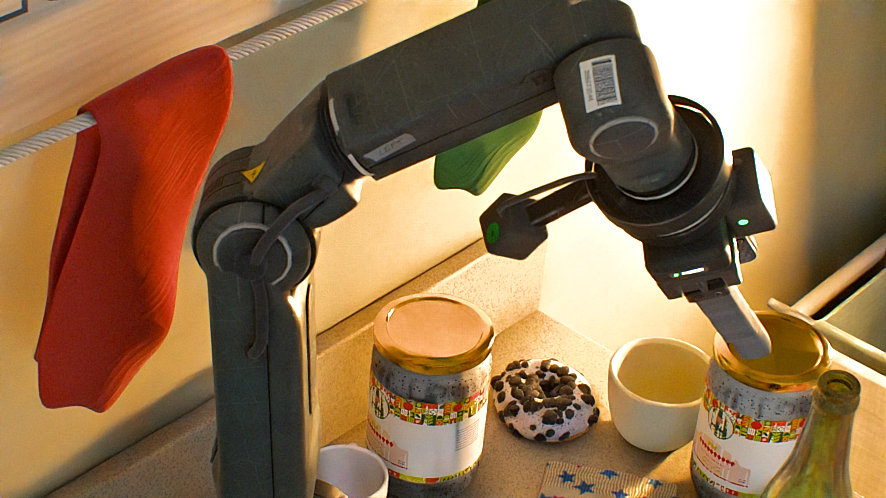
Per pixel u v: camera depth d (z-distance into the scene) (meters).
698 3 1.667
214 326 0.969
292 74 1.290
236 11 1.194
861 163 2.101
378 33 1.342
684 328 1.940
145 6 1.131
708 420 1.416
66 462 1.289
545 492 1.462
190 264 1.297
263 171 0.941
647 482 1.479
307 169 0.917
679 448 1.517
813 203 2.049
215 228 0.941
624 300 1.810
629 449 1.512
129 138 1.074
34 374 1.225
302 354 0.981
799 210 2.029
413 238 1.490
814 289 1.966
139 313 1.132
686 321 1.936
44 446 1.264
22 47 1.071
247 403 0.996
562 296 1.714
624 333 1.841
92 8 1.099
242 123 1.273
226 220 0.938
